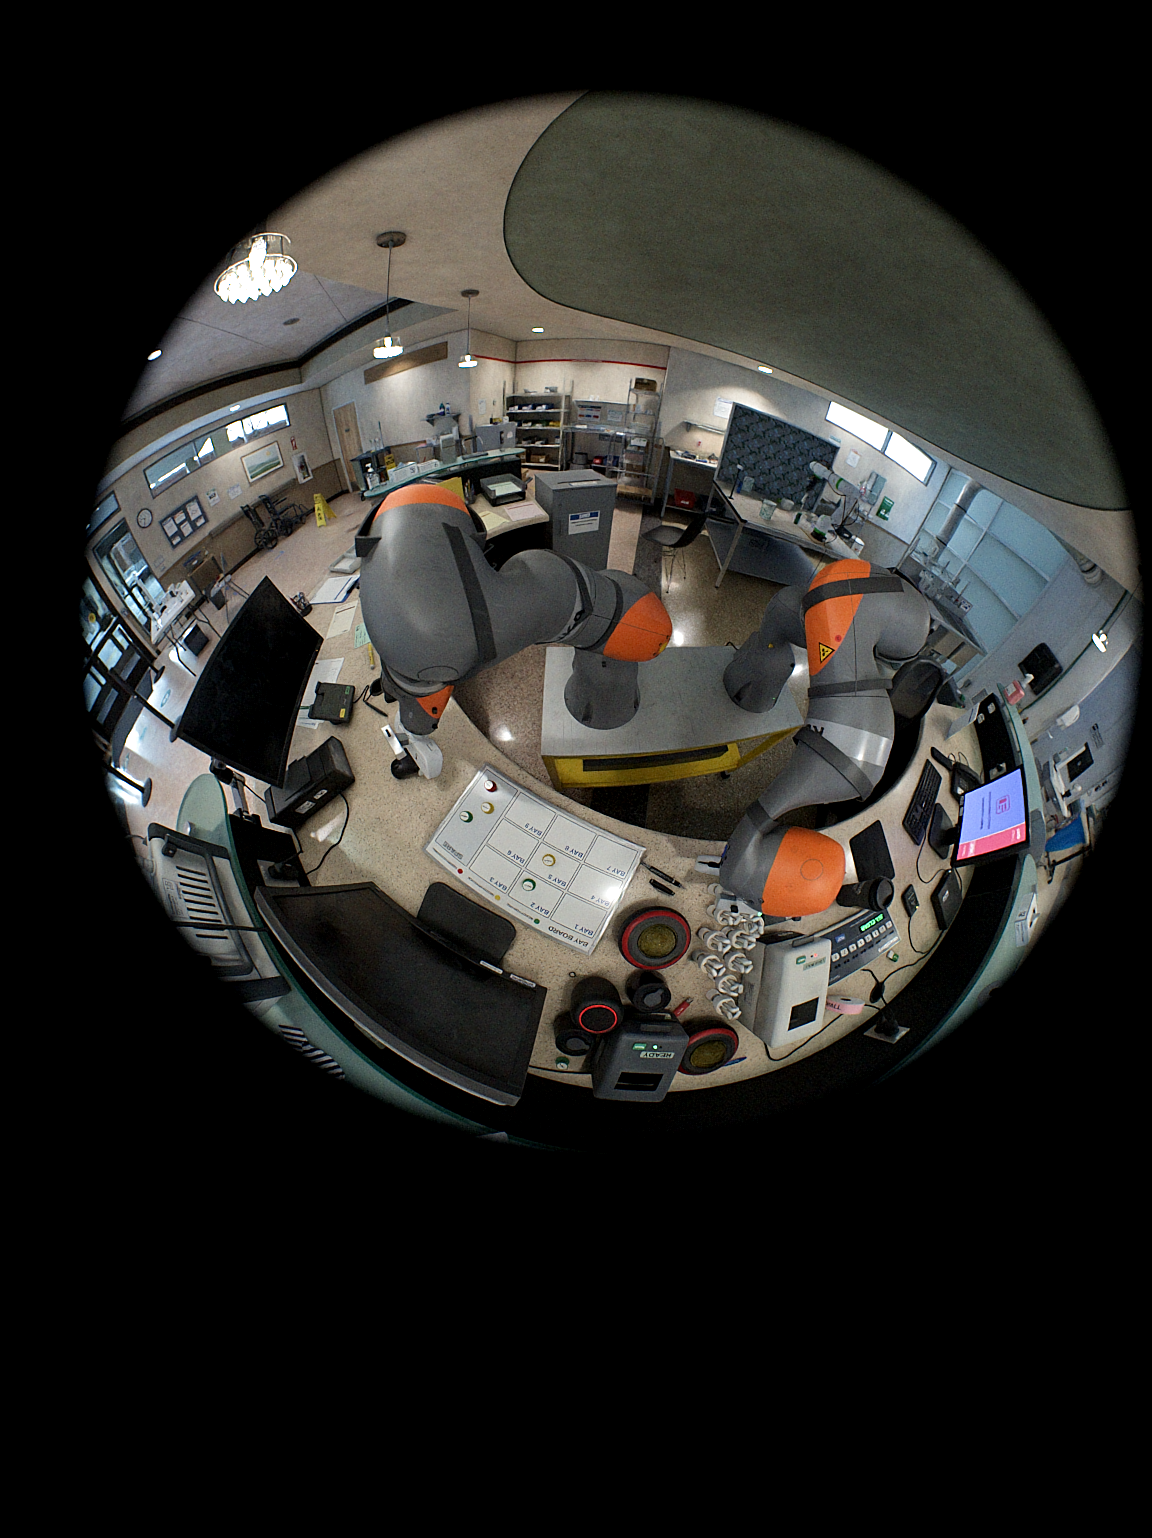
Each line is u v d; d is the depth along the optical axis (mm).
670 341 1971
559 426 4278
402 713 467
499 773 583
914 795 509
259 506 2151
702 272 608
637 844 500
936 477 2233
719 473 2914
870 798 756
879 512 3101
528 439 4649
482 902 354
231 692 224
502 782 569
